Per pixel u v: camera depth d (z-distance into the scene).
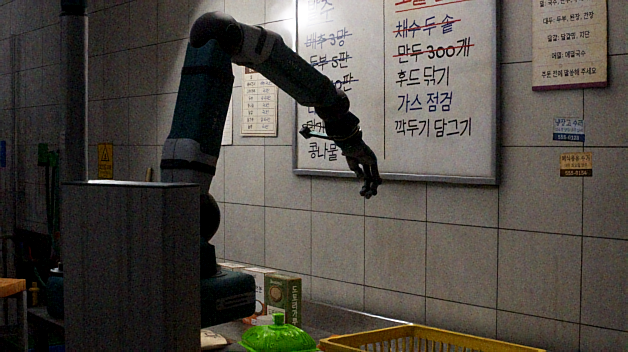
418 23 2.430
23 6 4.838
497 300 2.238
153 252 1.469
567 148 2.064
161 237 1.460
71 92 1.649
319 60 2.772
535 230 2.142
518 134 2.179
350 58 2.657
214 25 1.685
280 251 2.967
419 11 2.426
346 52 2.670
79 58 1.653
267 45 1.785
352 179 2.674
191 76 1.689
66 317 1.583
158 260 1.464
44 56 4.590
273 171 2.990
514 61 2.183
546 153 2.112
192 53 1.703
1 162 4.796
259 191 3.057
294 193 2.901
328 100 1.933
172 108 3.521
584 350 2.030
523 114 2.165
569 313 2.064
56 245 4.241
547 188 2.112
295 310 2.636
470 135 2.290
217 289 1.592
